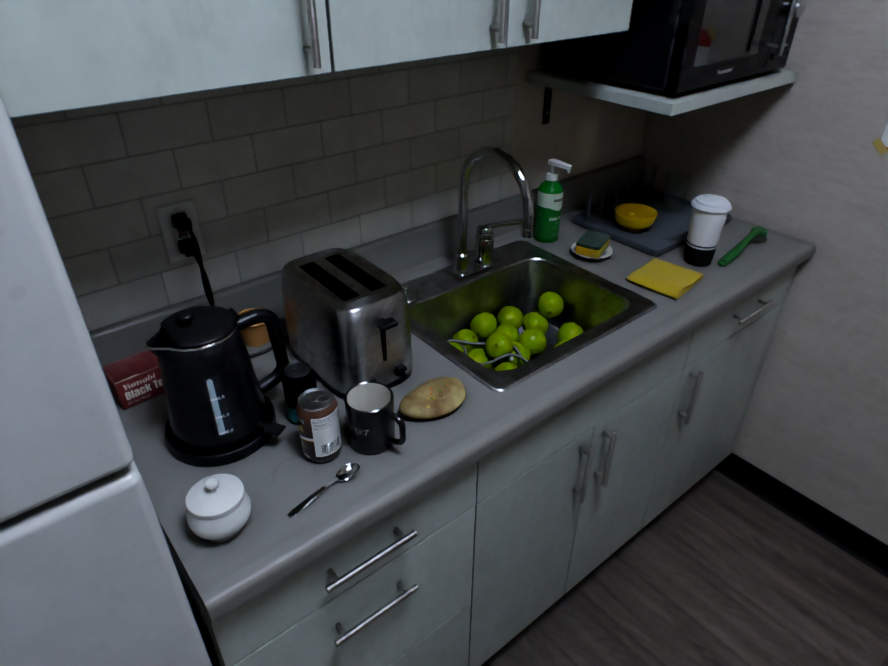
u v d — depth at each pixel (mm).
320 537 897
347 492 967
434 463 1018
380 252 1502
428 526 1117
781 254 1671
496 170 1659
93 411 535
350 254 1234
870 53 1481
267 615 935
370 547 1030
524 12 1086
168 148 1108
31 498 533
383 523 1024
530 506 1347
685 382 1615
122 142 1057
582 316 1591
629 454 1582
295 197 1312
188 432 991
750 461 2142
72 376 510
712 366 1692
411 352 1199
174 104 1084
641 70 1367
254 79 840
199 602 862
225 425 991
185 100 1092
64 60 698
